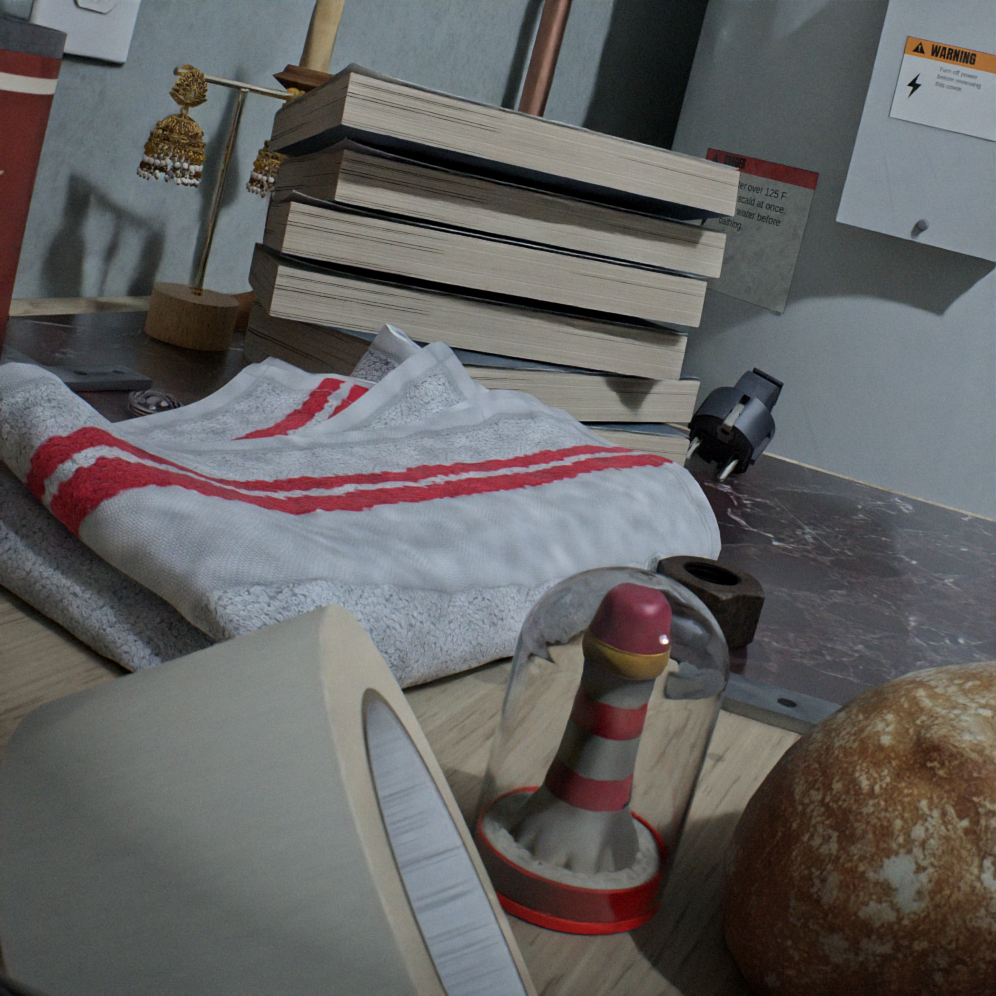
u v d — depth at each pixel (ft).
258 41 2.383
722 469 1.931
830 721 0.743
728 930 0.681
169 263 2.284
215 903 0.307
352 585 0.907
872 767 0.675
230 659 0.397
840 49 3.154
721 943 0.712
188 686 0.383
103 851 0.320
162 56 2.136
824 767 0.692
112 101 2.044
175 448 1.100
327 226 1.610
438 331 1.681
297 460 1.171
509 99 3.472
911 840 0.629
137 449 0.971
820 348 3.083
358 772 0.355
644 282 1.759
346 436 1.286
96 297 2.090
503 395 1.523
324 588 0.881
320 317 1.622
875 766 0.675
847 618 1.411
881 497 2.081
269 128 2.483
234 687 0.376
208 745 0.351
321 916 0.305
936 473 2.970
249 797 0.332
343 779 0.334
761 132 3.290
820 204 3.130
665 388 1.897
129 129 2.100
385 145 1.632
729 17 3.533
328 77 2.198
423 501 1.146
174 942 0.299
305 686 0.368
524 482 1.290
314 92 1.674
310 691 0.365
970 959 0.580
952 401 2.969
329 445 1.244
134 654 0.853
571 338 1.751
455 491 1.202
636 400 1.849
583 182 1.704
